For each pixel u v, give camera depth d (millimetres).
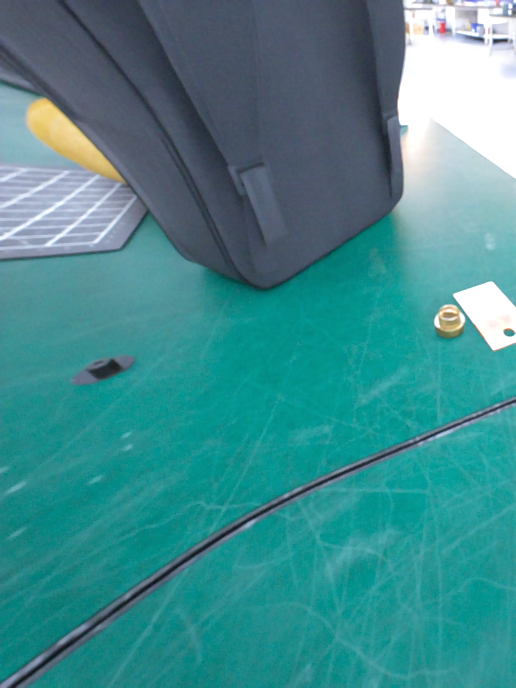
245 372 335
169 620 226
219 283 439
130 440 295
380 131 504
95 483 278
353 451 276
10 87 997
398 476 262
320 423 294
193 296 421
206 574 233
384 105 466
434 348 355
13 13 292
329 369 337
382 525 239
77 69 299
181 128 306
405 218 568
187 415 305
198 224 358
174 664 217
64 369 352
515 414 299
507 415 298
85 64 294
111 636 228
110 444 295
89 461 289
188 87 276
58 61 302
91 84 303
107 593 239
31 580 251
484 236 524
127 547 249
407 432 287
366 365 340
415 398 311
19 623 241
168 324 386
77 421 313
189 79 274
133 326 386
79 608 238
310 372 334
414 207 598
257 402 310
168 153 316
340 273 454
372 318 389
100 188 631
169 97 297
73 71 302
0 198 585
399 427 291
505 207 597
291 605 219
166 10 258
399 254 487
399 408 304
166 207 367
